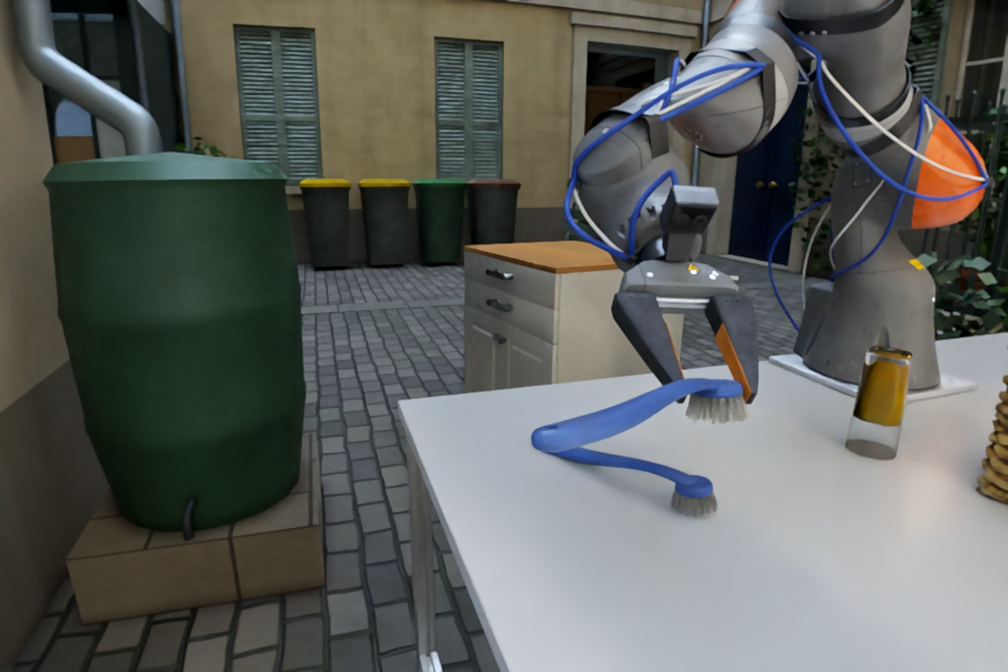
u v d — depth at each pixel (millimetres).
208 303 1303
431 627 1056
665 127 618
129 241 1222
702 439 830
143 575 1394
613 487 698
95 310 1254
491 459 767
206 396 1354
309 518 1529
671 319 2299
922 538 590
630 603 503
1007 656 431
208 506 1446
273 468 1548
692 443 817
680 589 520
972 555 559
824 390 1028
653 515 639
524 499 671
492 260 2393
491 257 2410
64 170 1212
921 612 484
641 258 591
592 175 635
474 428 863
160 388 1308
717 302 541
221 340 1342
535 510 649
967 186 891
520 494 682
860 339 1020
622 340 2201
